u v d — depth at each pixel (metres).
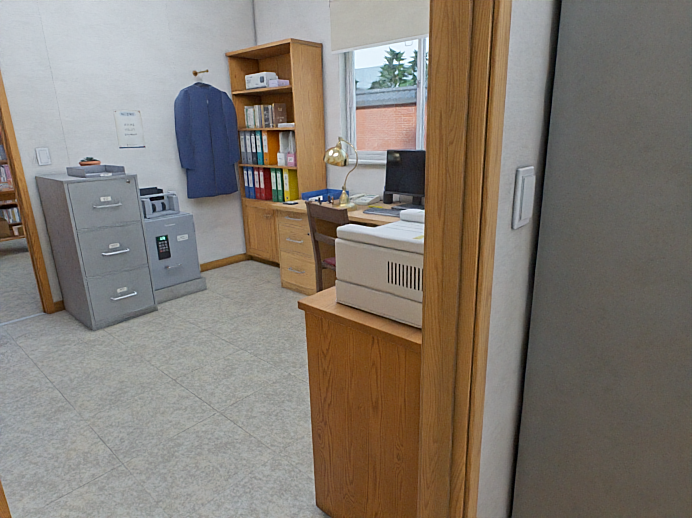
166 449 1.898
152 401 2.240
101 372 2.525
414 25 3.107
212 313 3.310
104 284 3.059
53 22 3.097
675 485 0.894
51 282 3.354
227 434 1.982
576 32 0.833
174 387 2.358
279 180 4.031
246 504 1.608
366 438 1.321
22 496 1.670
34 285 4.027
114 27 3.385
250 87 4.024
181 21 3.754
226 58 4.119
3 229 5.035
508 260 0.900
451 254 0.798
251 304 3.464
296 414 2.110
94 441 1.958
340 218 2.550
